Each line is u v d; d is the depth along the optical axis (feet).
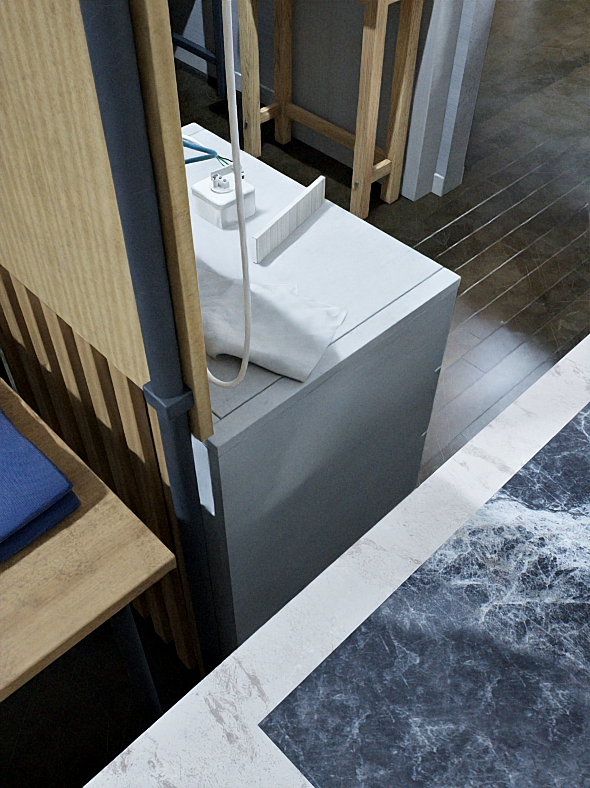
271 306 3.319
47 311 3.225
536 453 3.181
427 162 8.294
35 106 2.278
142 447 3.248
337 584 2.774
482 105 10.071
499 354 6.922
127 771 2.343
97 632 5.102
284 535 3.684
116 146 1.830
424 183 8.487
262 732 2.423
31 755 4.580
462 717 2.454
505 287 7.561
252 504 3.265
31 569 2.619
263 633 2.645
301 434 3.232
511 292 7.510
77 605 2.531
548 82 10.524
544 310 7.334
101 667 4.942
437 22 7.150
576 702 2.491
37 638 2.453
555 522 2.954
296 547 3.873
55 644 2.441
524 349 6.969
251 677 2.541
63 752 4.592
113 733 4.668
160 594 4.605
